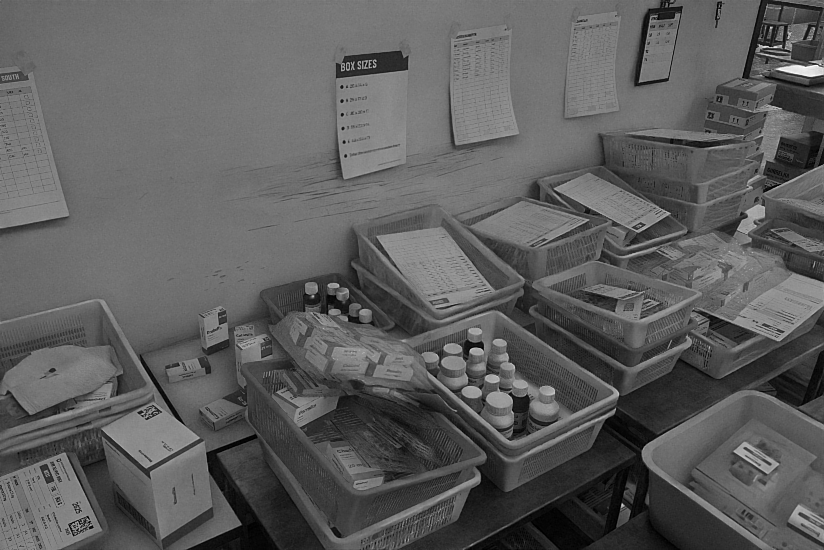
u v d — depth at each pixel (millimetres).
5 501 1173
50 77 1415
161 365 1721
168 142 1598
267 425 1306
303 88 1732
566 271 1783
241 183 1739
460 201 2173
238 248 1805
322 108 1782
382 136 1909
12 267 1516
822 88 3928
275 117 1720
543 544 1743
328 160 1852
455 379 1502
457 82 1985
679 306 1557
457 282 1881
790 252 2001
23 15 1348
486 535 1305
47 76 1411
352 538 1150
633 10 2270
